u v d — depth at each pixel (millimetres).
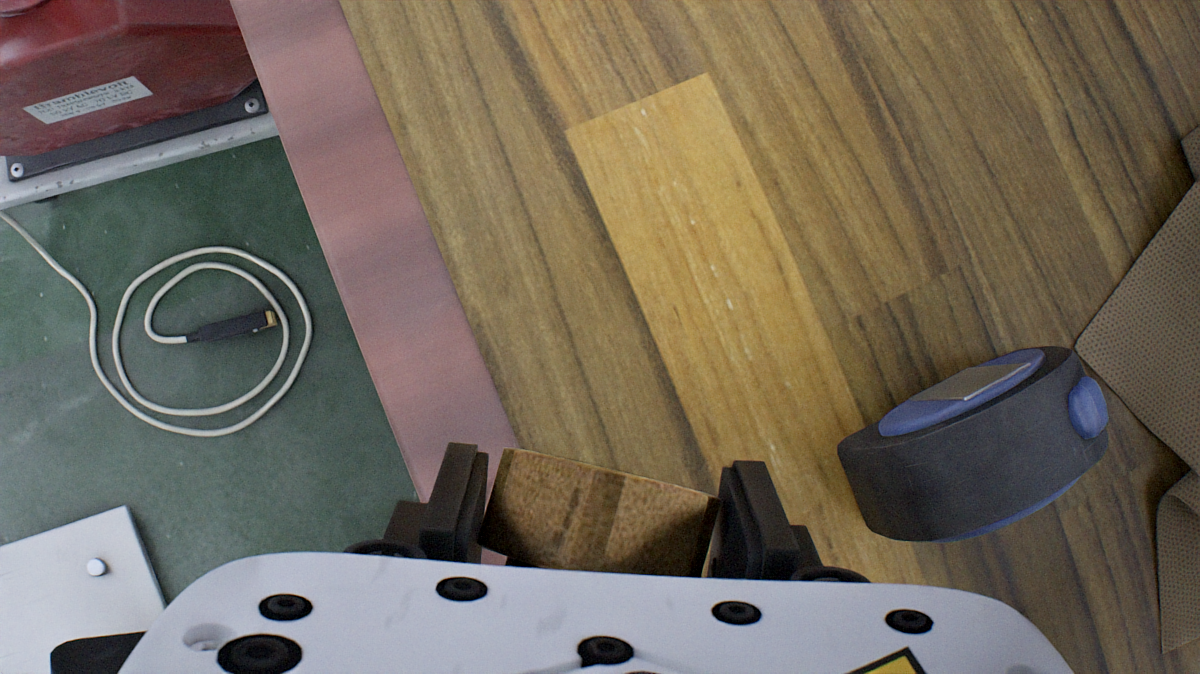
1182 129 338
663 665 100
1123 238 331
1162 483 308
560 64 368
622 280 348
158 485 1076
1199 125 336
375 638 104
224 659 100
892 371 331
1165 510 302
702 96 360
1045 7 354
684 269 347
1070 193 338
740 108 358
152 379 1104
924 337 332
